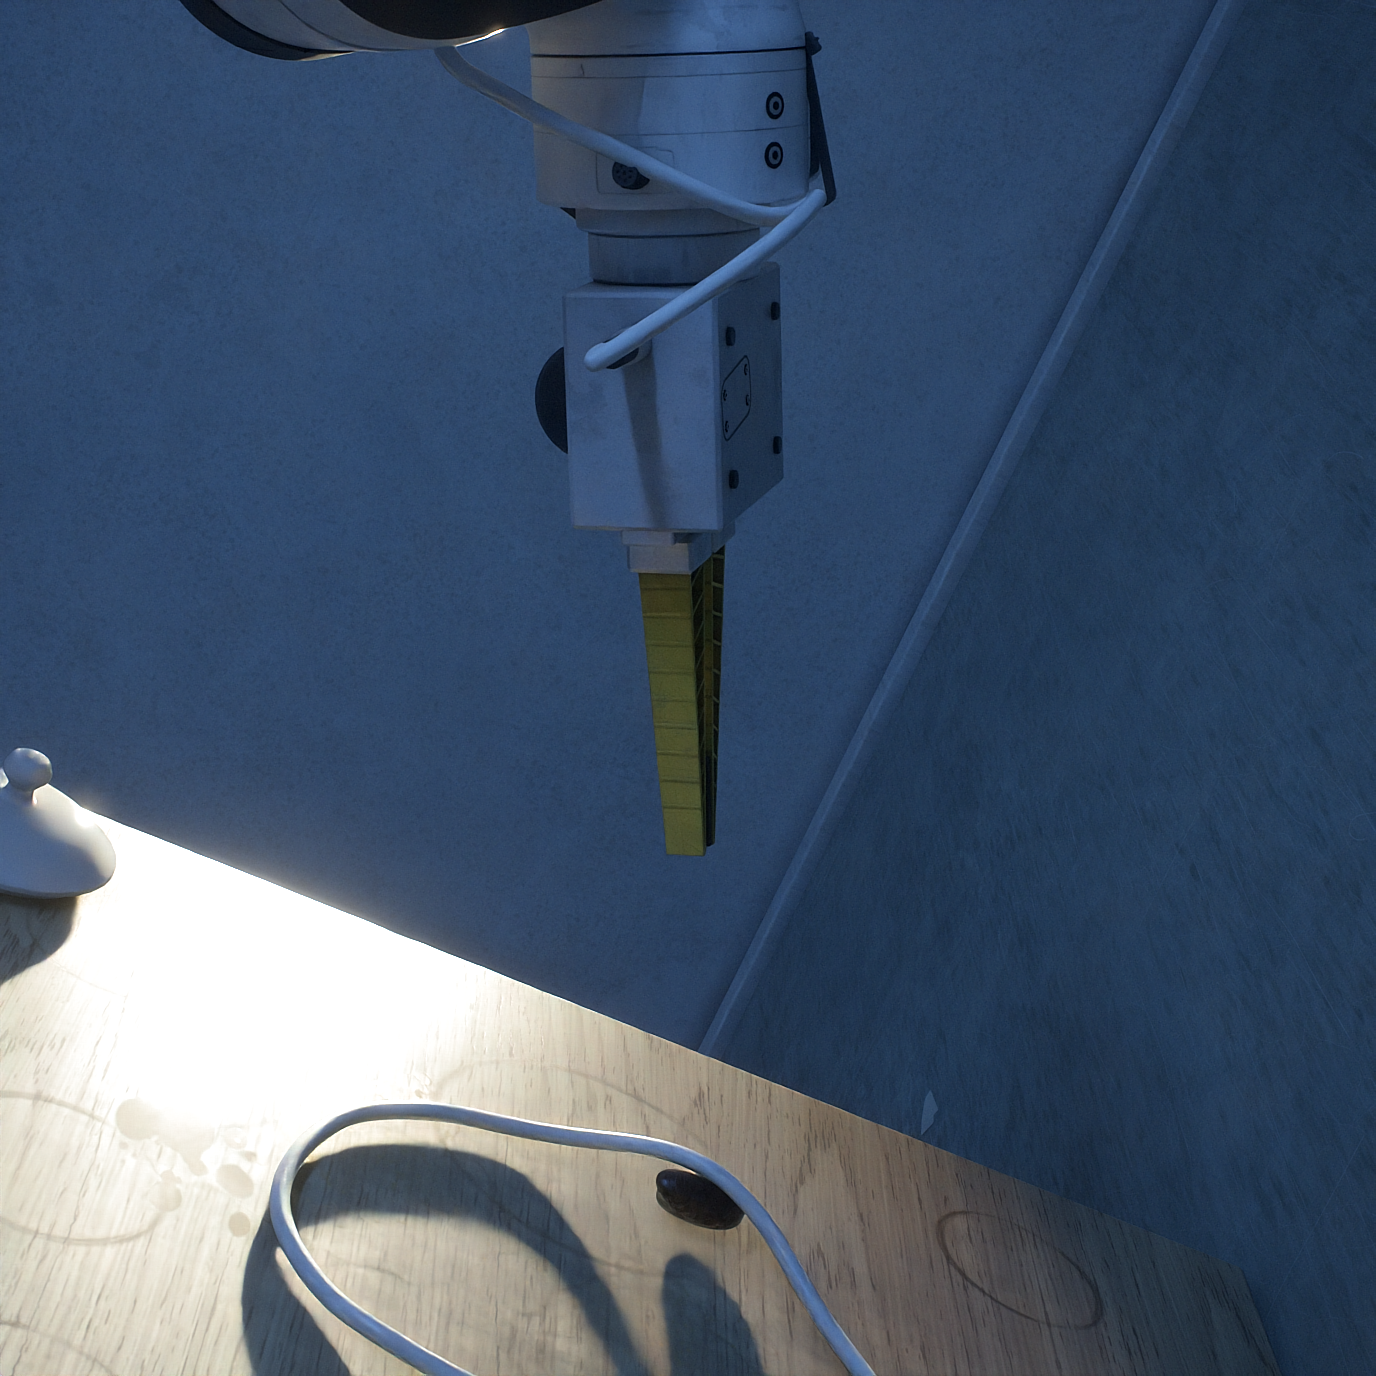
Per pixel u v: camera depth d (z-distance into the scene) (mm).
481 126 1988
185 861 1030
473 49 1965
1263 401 1554
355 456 2075
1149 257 1944
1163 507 1662
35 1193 792
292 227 1999
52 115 1943
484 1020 1016
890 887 1939
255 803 2178
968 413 2128
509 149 1998
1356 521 1334
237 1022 935
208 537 2084
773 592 2166
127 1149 834
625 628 2161
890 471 2139
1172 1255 1087
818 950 2075
